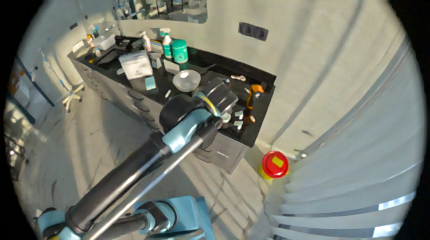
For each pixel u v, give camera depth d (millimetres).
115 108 1903
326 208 648
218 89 330
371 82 517
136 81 963
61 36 1203
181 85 936
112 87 1221
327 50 590
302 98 940
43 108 1879
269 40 747
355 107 709
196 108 303
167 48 1030
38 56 1026
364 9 278
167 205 738
